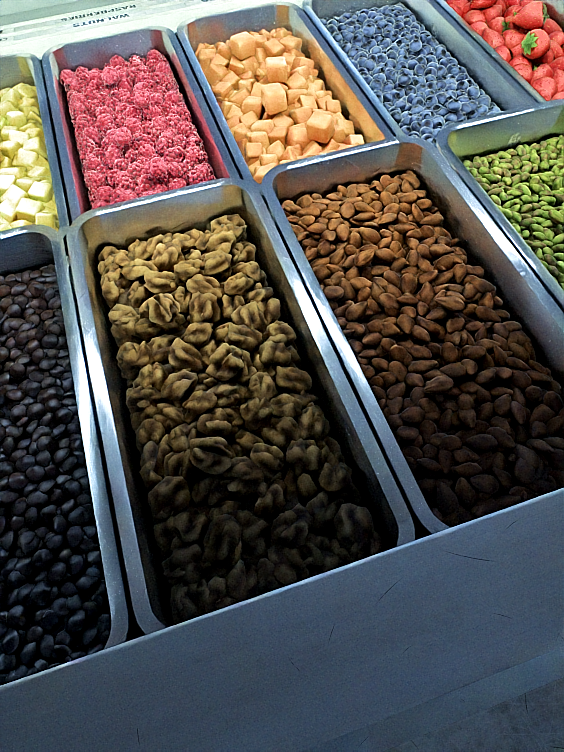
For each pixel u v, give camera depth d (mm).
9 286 490
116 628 309
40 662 329
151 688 228
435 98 660
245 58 707
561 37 718
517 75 649
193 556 356
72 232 474
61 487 388
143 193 596
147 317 460
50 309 475
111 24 721
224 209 522
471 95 670
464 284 469
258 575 350
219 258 477
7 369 440
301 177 522
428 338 433
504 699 224
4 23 774
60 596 350
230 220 516
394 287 466
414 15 771
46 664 328
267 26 770
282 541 357
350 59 716
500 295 469
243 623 240
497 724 221
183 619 340
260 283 474
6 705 226
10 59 703
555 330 415
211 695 226
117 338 458
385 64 706
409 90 672
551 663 217
